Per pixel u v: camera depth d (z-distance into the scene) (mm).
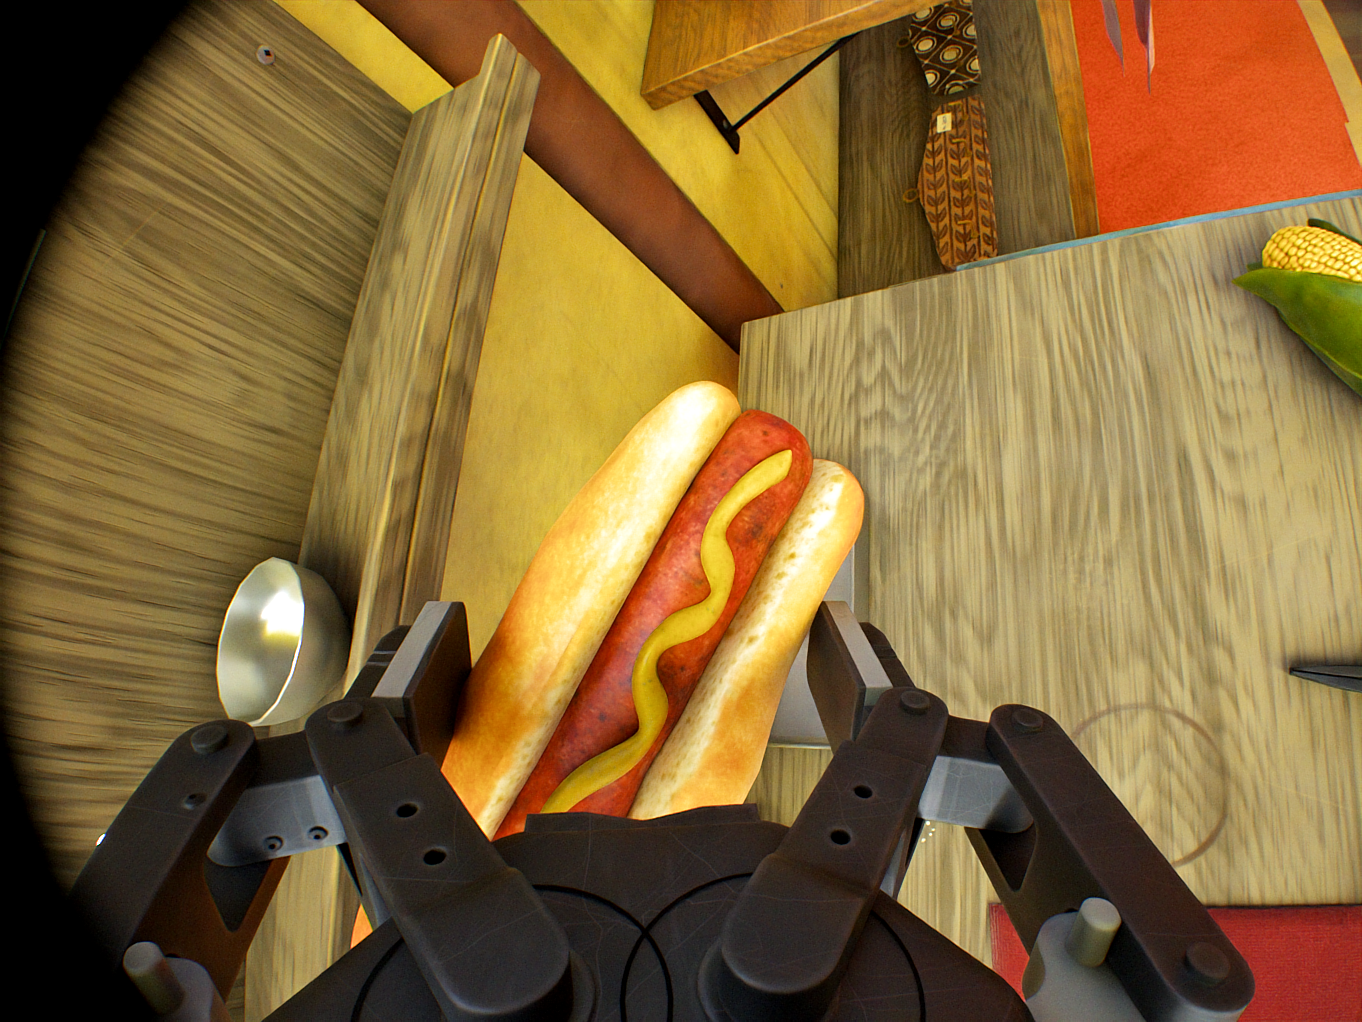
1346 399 344
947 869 374
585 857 85
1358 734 308
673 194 530
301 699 214
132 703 208
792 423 490
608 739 134
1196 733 340
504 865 75
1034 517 402
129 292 213
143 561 216
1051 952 85
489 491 378
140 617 213
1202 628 350
